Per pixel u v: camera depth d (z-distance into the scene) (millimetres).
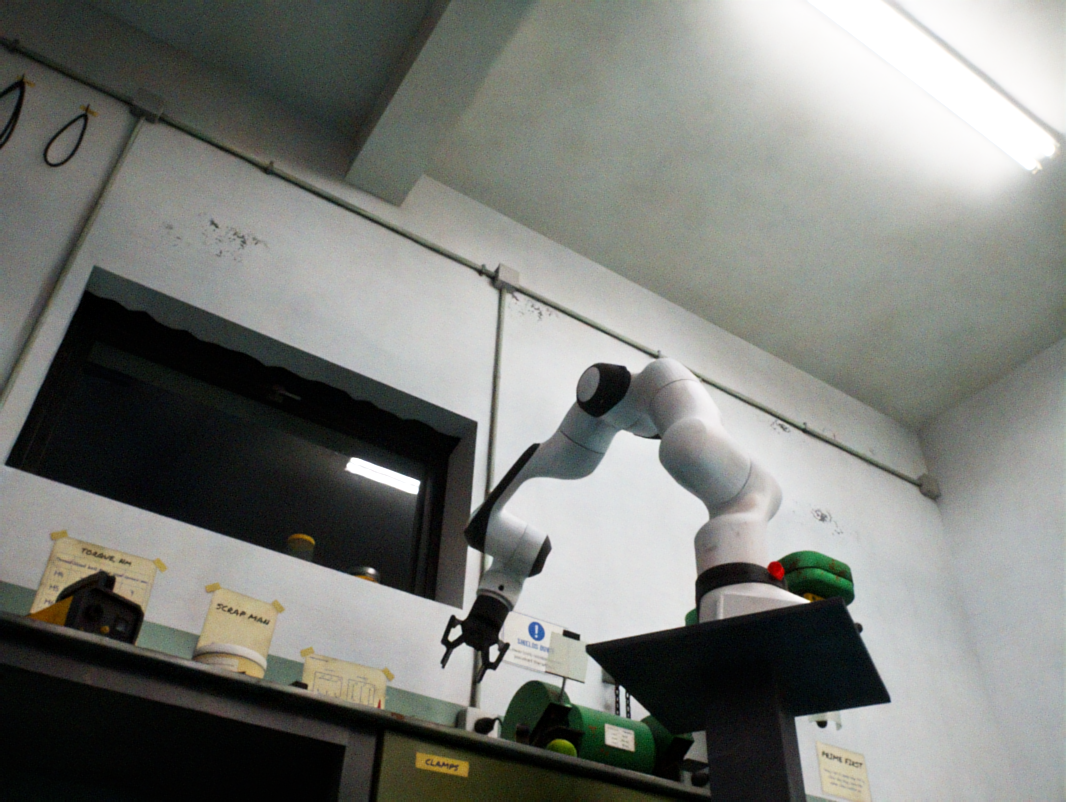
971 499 3835
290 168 2838
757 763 1164
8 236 2176
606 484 2881
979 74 2828
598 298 3377
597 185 3210
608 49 2810
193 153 2647
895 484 3869
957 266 3445
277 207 2720
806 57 2808
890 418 4151
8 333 2051
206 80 2836
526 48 2815
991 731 3335
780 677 1255
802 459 3571
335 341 2574
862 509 3625
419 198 3108
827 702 1344
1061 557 3401
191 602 1968
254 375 2560
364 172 2924
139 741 1456
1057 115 2929
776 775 1145
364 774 1318
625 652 1227
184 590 1973
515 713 1811
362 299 2716
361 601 2196
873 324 3698
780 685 1241
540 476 1870
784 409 3688
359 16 2746
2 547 1812
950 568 3766
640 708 2493
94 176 2409
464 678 2241
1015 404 3813
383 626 2194
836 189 3190
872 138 3024
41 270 2179
